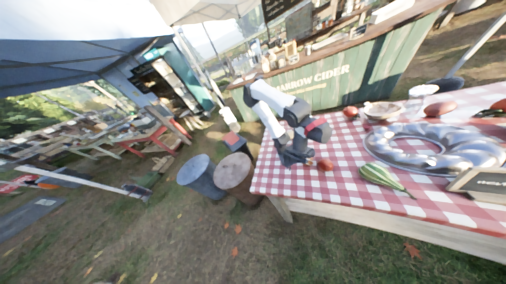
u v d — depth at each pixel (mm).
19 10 1561
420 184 414
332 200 454
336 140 625
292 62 1812
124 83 4971
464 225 353
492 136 458
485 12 2470
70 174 3369
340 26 2796
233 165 1117
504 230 336
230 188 1005
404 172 446
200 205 1675
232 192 1102
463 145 430
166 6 1480
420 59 2232
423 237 756
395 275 841
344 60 1633
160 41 3490
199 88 4033
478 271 807
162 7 1494
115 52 3904
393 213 403
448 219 359
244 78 2157
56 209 2983
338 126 686
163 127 2713
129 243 1689
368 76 1706
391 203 401
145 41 3619
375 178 421
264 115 546
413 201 392
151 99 5276
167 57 3204
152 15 2584
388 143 496
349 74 1725
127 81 4856
